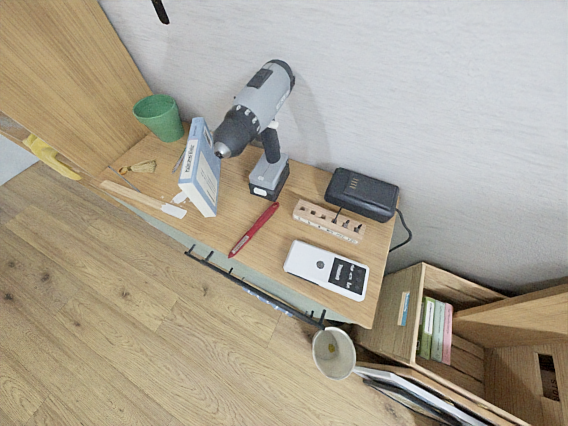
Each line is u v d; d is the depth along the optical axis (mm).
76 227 1287
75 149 448
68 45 379
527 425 427
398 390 637
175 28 377
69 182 1483
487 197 370
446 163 353
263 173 409
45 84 372
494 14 203
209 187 404
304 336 963
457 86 262
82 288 1091
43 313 1030
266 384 873
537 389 525
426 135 329
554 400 489
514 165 307
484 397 637
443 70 255
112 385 878
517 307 495
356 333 885
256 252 388
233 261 459
